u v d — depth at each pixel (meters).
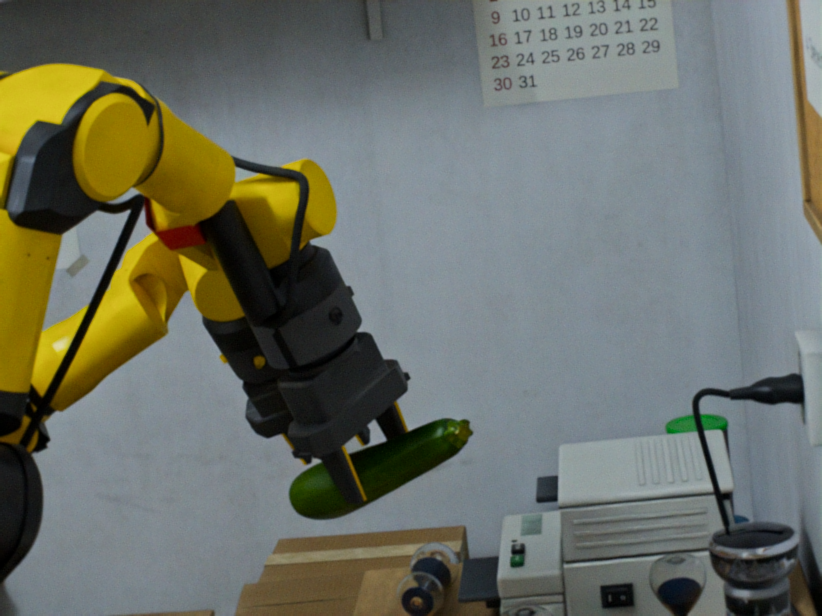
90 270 3.329
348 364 1.796
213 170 1.662
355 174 3.266
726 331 3.280
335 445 1.784
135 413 3.377
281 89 3.244
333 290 1.765
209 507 3.403
